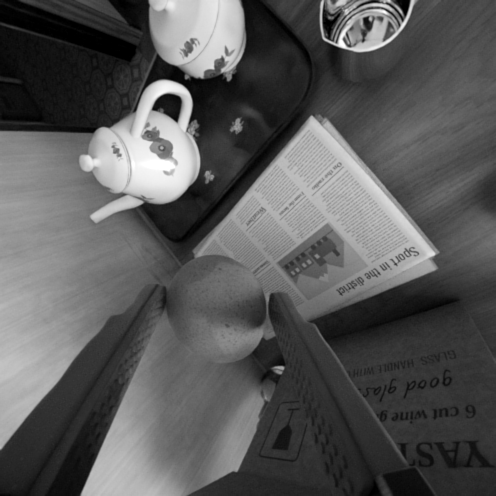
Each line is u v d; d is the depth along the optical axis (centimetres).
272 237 29.8
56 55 144.5
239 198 32.3
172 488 27.6
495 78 16.0
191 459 31.1
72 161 43.5
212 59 20.8
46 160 39.7
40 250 32.1
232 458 34.9
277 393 30.5
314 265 28.4
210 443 34.1
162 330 38.9
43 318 28.3
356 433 5.2
